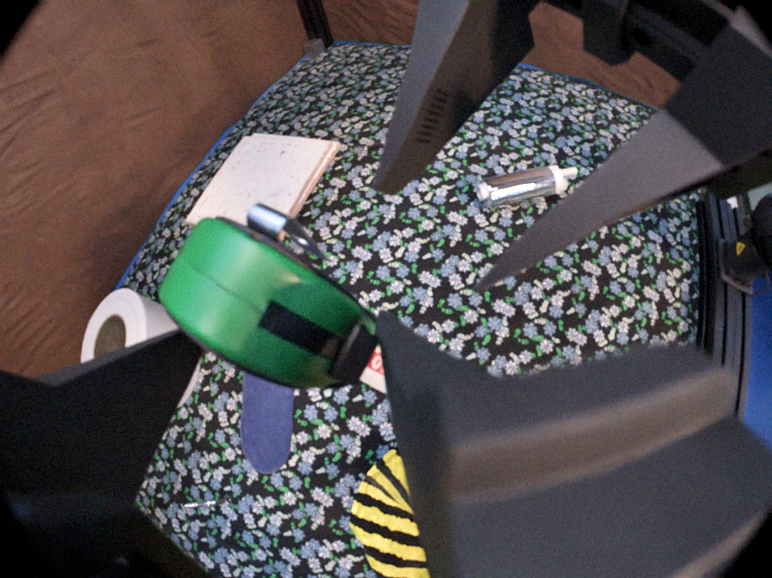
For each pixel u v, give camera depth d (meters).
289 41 0.600
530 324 0.336
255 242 0.068
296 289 0.070
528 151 0.436
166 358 0.079
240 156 0.493
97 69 0.280
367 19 0.583
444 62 0.065
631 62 0.399
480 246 0.384
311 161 0.454
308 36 0.648
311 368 0.076
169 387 0.078
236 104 0.558
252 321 0.065
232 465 0.314
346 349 0.085
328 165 0.479
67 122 0.273
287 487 0.298
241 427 0.328
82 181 0.332
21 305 0.280
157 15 0.316
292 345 0.070
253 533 0.277
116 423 0.057
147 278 0.453
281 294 0.068
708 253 0.306
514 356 0.325
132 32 0.296
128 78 0.334
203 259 0.067
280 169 0.458
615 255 0.350
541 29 0.448
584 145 0.429
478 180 0.425
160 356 0.077
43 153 0.254
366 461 0.302
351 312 0.083
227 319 0.064
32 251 0.286
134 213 0.448
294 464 0.309
